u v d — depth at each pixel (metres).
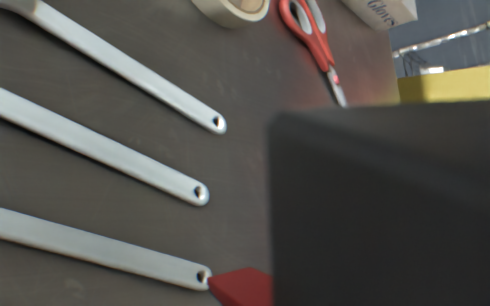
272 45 0.556
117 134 0.364
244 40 0.514
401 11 0.779
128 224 0.358
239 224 0.454
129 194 0.363
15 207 0.299
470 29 2.006
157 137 0.394
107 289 0.336
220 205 0.438
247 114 0.495
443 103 0.060
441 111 0.054
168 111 0.409
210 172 0.436
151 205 0.377
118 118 0.368
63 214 0.321
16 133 0.307
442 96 1.083
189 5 0.455
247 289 0.118
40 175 0.314
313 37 0.618
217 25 0.482
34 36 0.329
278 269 0.052
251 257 0.460
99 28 0.370
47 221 0.304
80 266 0.323
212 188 0.434
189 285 0.385
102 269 0.335
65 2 0.352
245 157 0.479
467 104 0.061
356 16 0.771
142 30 0.403
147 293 0.360
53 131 0.316
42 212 0.310
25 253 0.298
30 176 0.309
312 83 0.615
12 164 0.302
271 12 0.568
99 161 0.343
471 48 2.490
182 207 0.402
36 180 0.311
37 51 0.328
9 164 0.301
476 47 2.483
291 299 0.050
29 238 0.293
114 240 0.338
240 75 0.497
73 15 0.355
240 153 0.474
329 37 0.679
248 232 0.463
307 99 0.598
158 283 0.369
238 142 0.475
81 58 0.353
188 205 0.407
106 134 0.357
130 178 0.366
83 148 0.331
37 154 0.315
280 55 0.566
